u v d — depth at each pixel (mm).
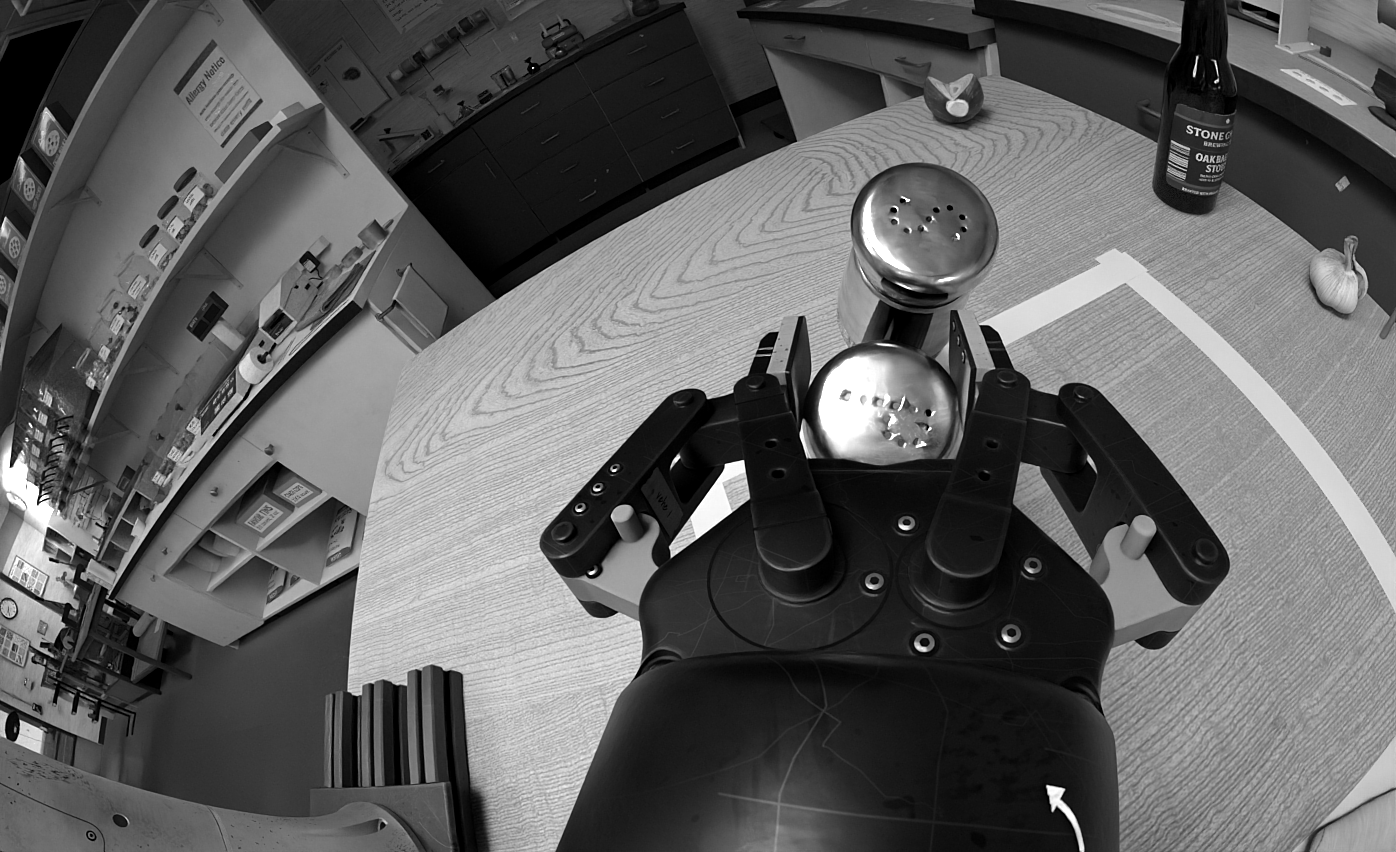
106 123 546
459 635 329
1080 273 287
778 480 90
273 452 1078
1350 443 129
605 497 105
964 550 65
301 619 1761
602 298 504
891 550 78
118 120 596
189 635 2357
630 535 101
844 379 140
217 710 1706
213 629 1677
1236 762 105
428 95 2092
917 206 135
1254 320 200
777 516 80
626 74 1991
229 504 1196
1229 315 213
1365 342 137
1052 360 264
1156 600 59
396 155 2382
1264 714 107
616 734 50
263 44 722
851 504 89
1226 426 186
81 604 1804
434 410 527
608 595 96
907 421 134
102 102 461
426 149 1948
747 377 129
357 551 1645
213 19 585
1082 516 89
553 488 374
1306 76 162
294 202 1092
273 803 1214
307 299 1141
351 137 1035
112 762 2201
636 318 457
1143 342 239
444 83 2171
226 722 1616
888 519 84
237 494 1180
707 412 126
